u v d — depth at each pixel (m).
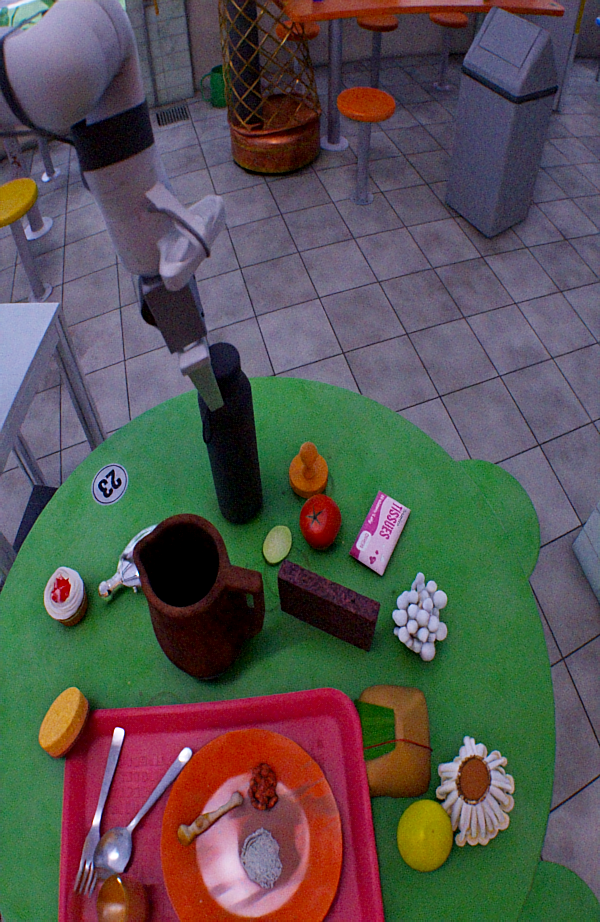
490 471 1.207
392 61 3.737
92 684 0.681
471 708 0.651
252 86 2.438
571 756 1.271
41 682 0.681
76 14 0.312
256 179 2.765
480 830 0.548
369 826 0.565
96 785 0.608
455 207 2.543
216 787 0.602
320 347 2.073
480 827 0.528
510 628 0.702
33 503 1.442
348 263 2.345
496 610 0.717
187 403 0.930
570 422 1.854
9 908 0.528
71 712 0.603
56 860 0.563
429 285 2.259
